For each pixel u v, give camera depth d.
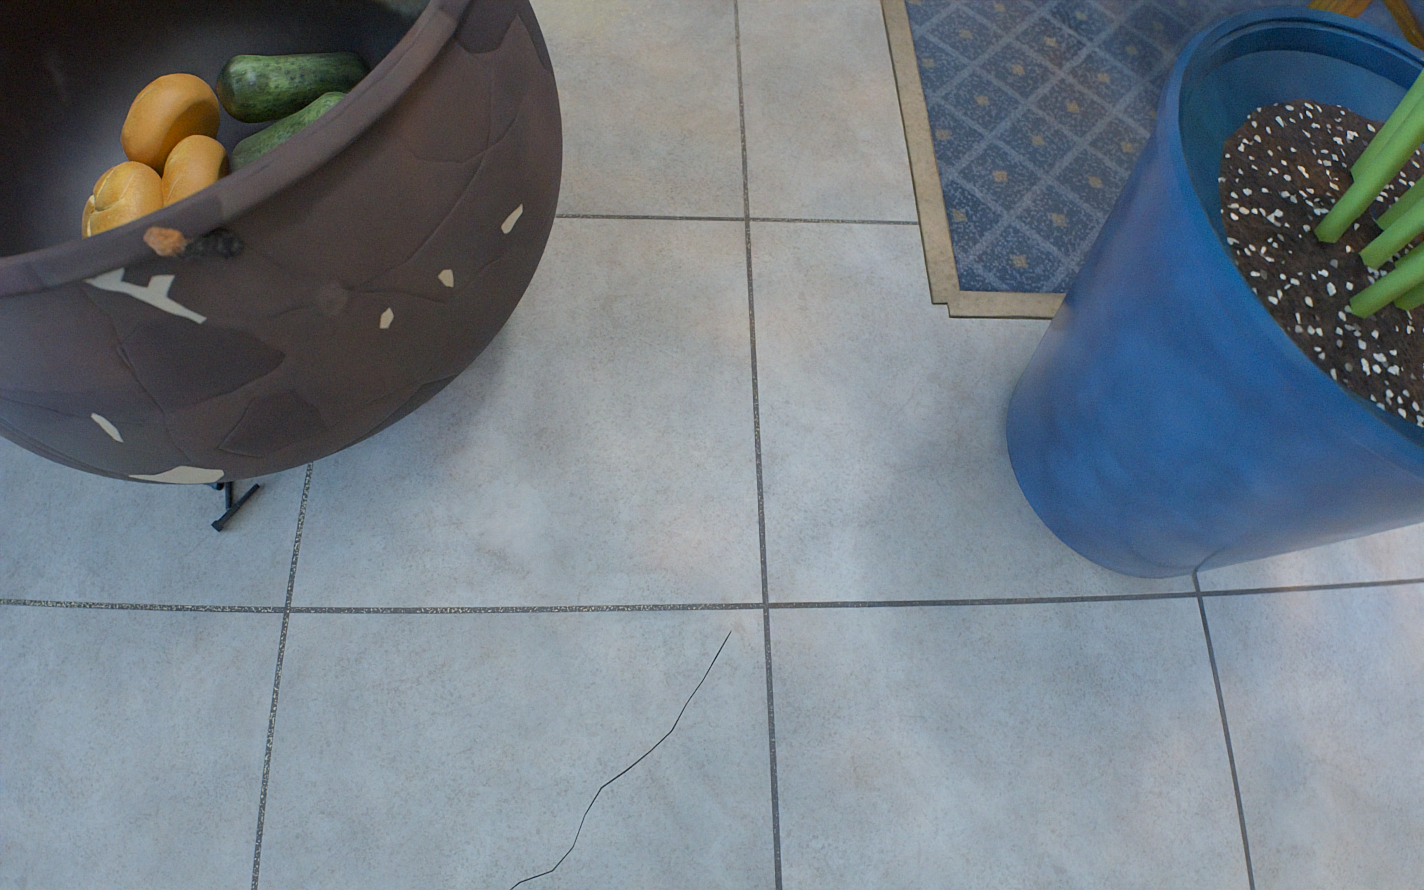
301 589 0.636
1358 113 0.486
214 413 0.422
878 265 0.800
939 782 0.614
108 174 0.594
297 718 0.598
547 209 0.547
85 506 0.647
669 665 0.635
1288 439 0.399
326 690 0.608
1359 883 0.597
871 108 0.883
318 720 0.599
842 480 0.707
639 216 0.802
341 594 0.637
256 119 0.632
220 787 0.573
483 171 0.458
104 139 0.648
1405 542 0.723
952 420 0.738
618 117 0.851
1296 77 0.483
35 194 0.604
